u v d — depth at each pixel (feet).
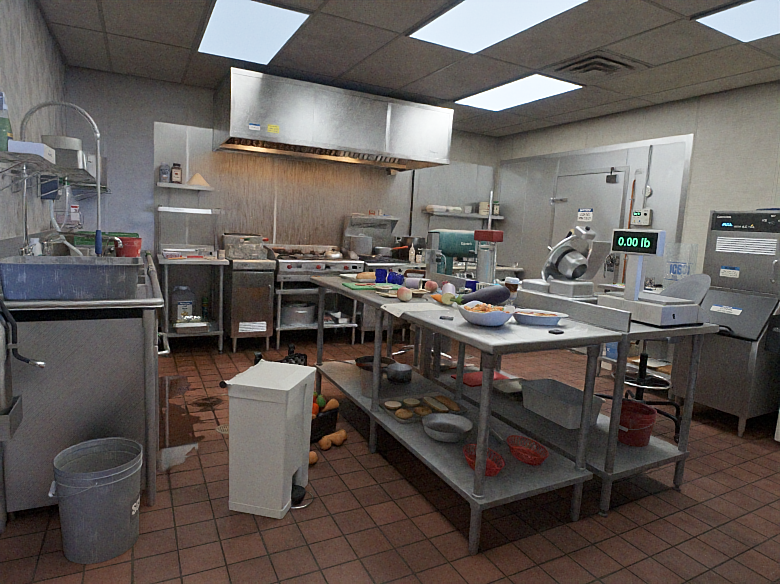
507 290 8.174
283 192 17.745
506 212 21.408
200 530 6.567
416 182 20.231
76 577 5.554
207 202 16.592
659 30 9.738
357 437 9.780
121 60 13.576
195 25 10.840
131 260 7.721
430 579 5.891
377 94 15.856
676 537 6.966
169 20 10.620
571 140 18.144
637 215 15.587
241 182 17.020
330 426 9.868
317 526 6.815
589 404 7.011
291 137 14.004
